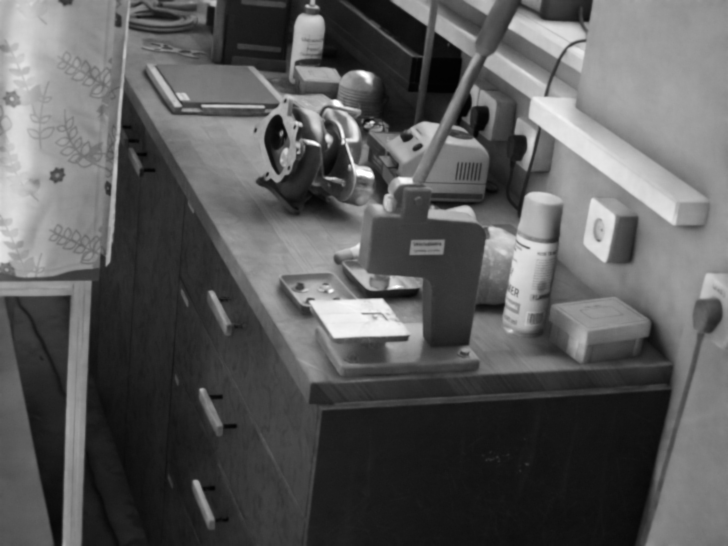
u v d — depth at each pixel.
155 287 3.023
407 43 3.313
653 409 2.143
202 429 2.633
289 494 2.107
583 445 2.127
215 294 2.400
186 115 3.021
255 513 2.291
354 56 3.670
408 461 2.035
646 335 2.134
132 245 3.269
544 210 2.091
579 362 2.101
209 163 2.747
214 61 3.416
